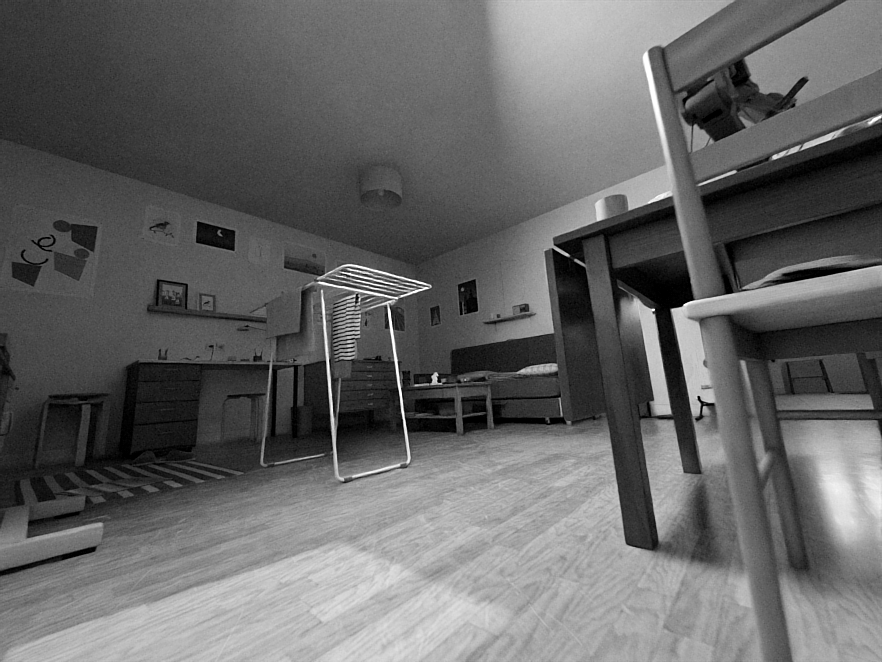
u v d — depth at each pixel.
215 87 2.445
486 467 1.633
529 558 0.741
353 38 2.170
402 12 2.040
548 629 0.521
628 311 1.416
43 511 1.211
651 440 2.082
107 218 3.164
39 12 1.926
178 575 0.762
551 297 0.926
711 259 0.484
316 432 3.946
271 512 1.161
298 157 3.198
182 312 3.378
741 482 0.433
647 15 2.141
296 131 2.889
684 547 0.747
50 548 0.868
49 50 2.129
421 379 3.656
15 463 2.544
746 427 0.441
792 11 0.426
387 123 2.864
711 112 0.783
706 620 0.519
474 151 3.264
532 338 4.208
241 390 3.729
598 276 0.872
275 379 3.930
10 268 2.692
